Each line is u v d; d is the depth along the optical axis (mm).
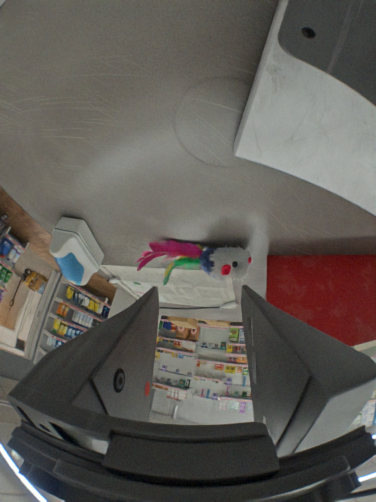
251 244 208
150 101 97
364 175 91
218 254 200
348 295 165
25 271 4278
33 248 2923
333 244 179
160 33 57
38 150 130
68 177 160
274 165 107
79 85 83
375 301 149
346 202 131
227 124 105
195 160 133
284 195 144
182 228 205
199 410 3817
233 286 308
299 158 98
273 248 206
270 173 130
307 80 58
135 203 183
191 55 69
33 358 2748
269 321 65
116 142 126
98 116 106
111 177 157
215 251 207
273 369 57
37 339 2948
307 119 76
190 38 60
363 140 73
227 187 150
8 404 1251
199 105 97
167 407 3961
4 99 74
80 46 57
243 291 100
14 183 170
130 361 61
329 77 52
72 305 3523
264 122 85
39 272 4318
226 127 107
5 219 2012
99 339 54
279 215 164
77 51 60
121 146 129
